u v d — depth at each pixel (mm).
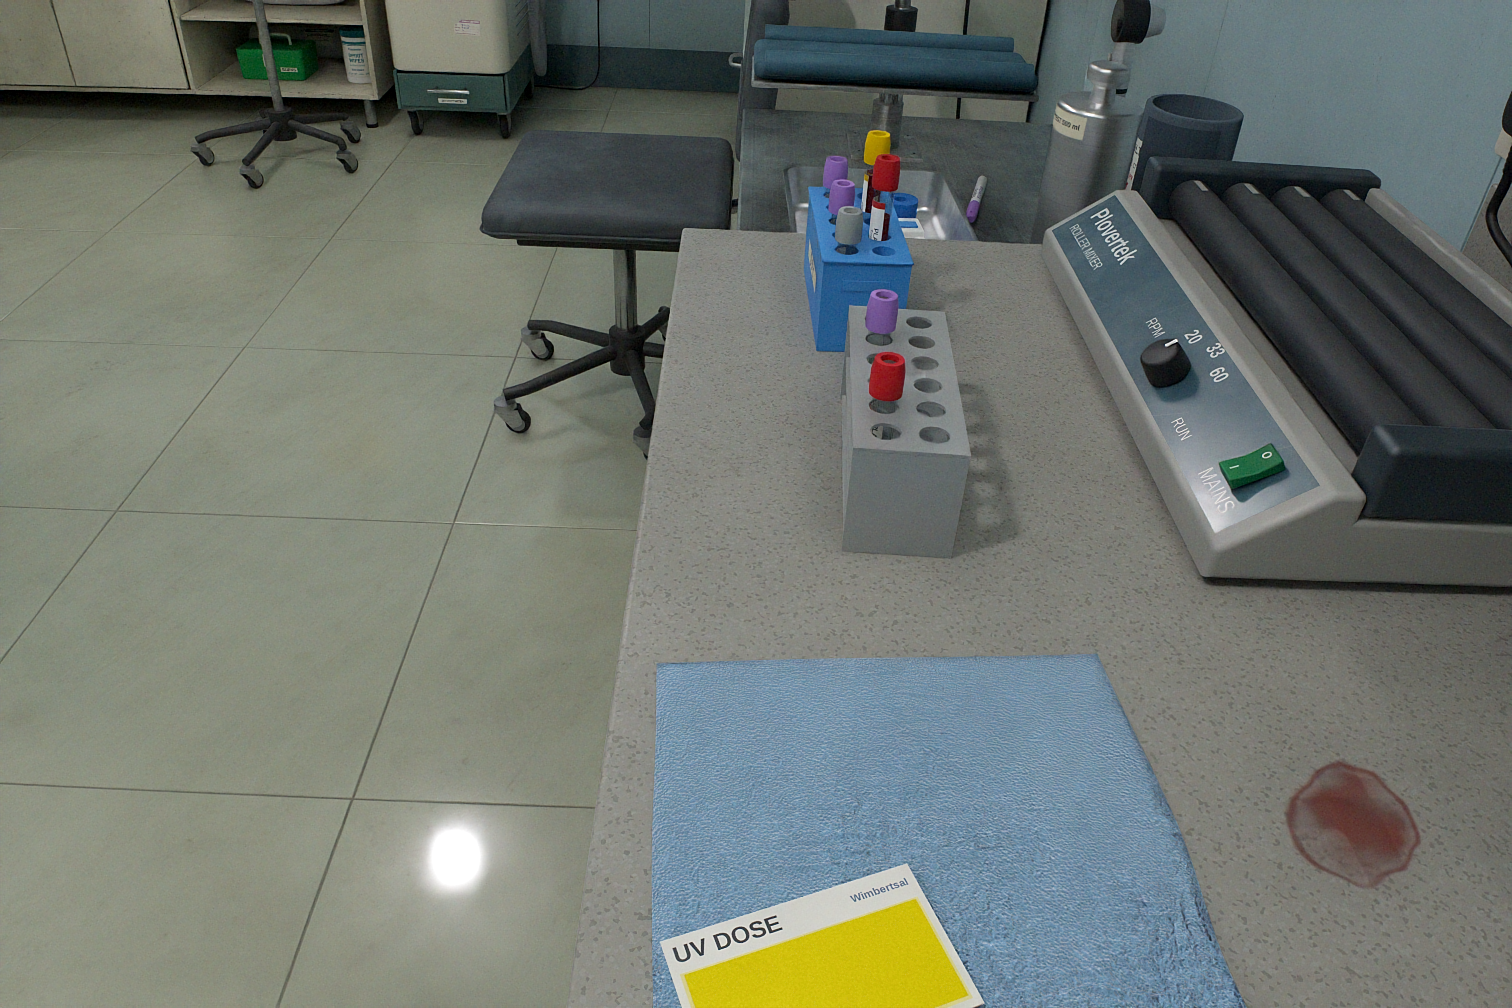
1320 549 499
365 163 3311
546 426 2174
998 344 704
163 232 2846
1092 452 606
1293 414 536
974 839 393
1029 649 476
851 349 563
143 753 1471
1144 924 367
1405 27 951
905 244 671
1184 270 671
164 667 1601
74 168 3194
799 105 2210
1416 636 494
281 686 1583
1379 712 454
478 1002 1216
